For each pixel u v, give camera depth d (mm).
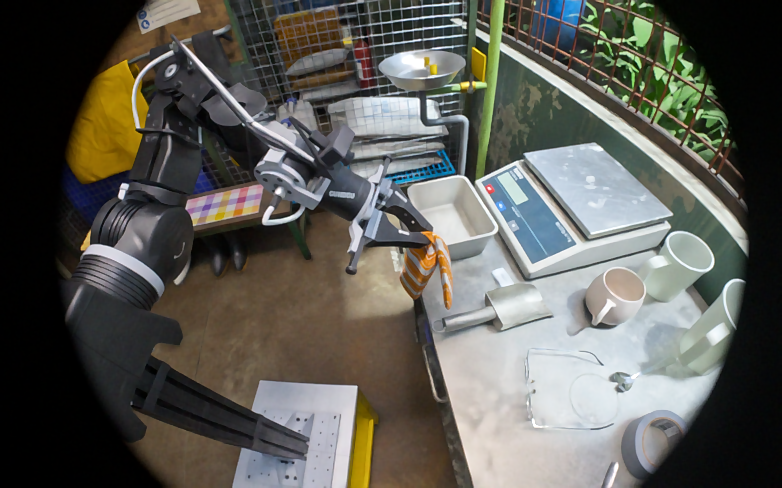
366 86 2676
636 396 459
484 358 537
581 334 548
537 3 3132
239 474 722
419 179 2031
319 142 279
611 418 443
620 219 587
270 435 577
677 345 505
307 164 319
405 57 1159
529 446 434
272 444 596
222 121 307
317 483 699
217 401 441
